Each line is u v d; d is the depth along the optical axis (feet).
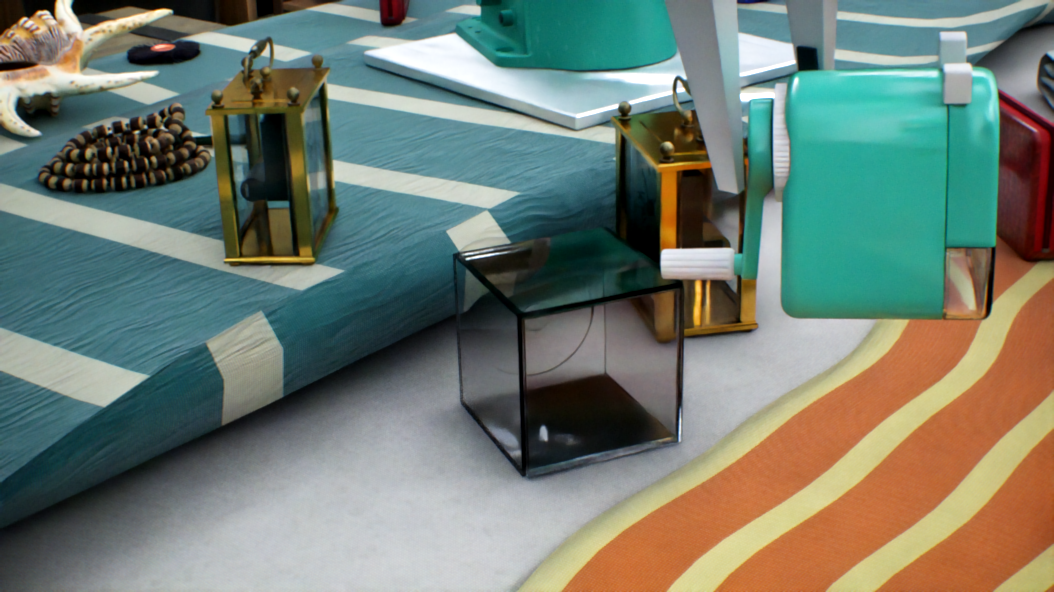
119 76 3.719
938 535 1.846
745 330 2.457
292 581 1.803
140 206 3.086
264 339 2.066
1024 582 1.741
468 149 3.394
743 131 3.132
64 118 3.783
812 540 1.846
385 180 3.200
